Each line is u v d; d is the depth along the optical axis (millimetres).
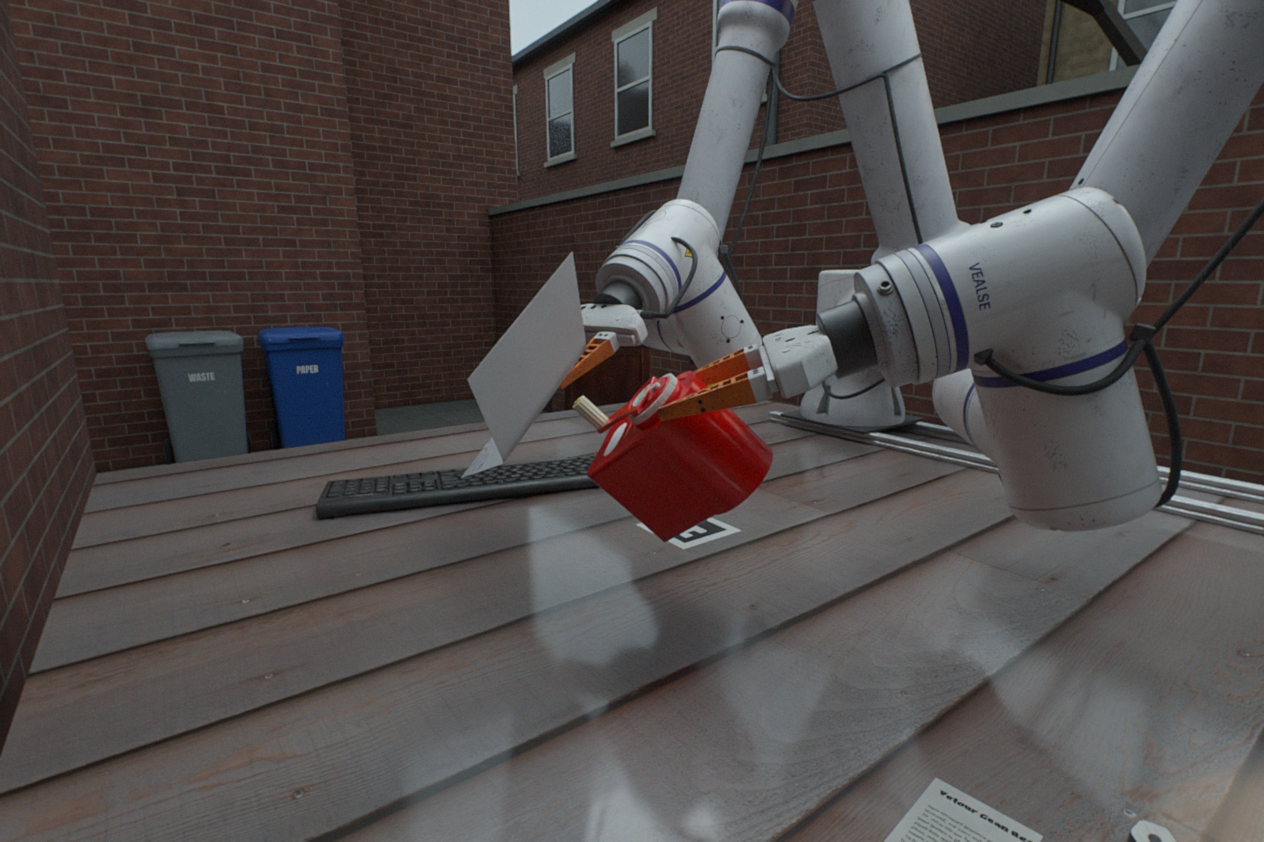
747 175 3583
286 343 4019
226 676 472
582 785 371
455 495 835
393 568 652
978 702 444
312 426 4243
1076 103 2279
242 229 4257
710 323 841
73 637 522
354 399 4876
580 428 1277
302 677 471
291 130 4322
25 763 384
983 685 463
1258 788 366
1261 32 473
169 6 3835
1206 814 348
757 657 498
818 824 344
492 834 337
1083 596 594
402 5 5566
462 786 370
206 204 4117
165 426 4196
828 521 782
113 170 3816
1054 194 2374
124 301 3957
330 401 4265
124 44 3746
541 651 506
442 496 829
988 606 576
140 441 4130
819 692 455
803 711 435
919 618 556
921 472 983
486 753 396
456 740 407
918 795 363
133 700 444
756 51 931
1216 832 337
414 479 903
